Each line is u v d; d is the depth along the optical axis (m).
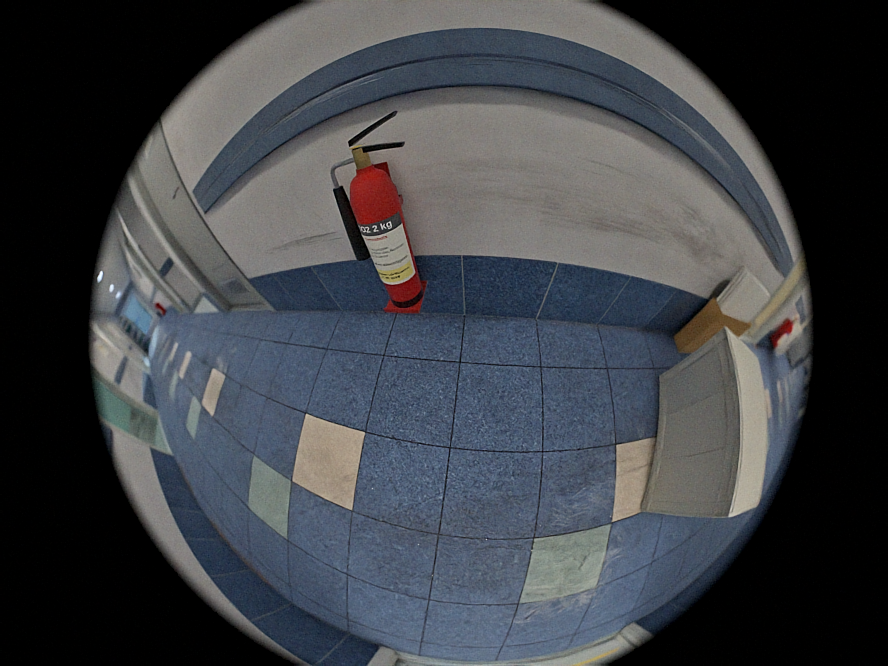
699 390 0.344
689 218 0.269
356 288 0.795
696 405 0.338
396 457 0.599
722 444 0.158
